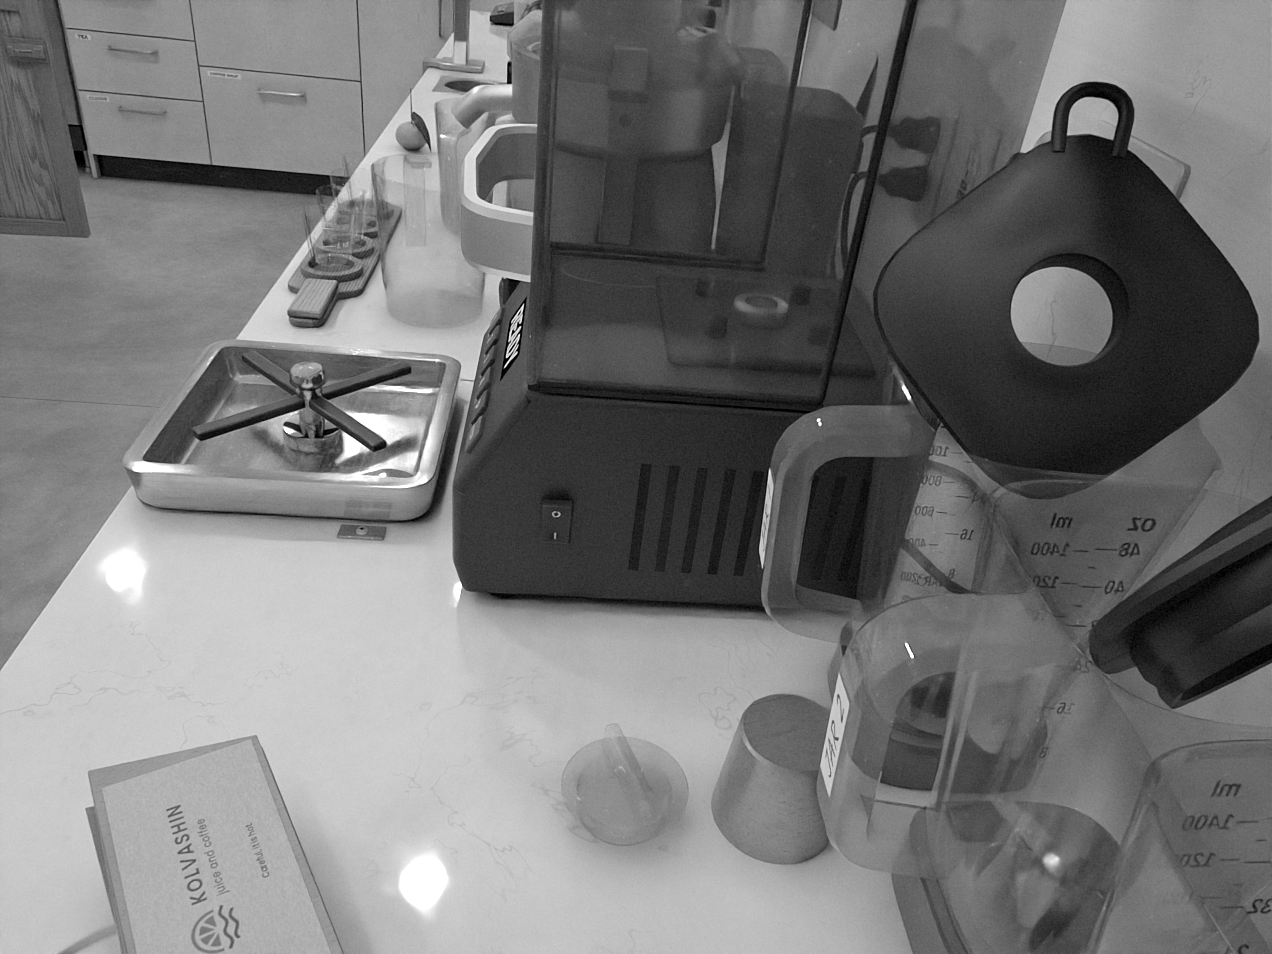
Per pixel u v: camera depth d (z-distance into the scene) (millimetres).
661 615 607
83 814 448
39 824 441
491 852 454
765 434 538
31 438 2324
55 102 2873
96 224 3495
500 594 604
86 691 509
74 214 3053
